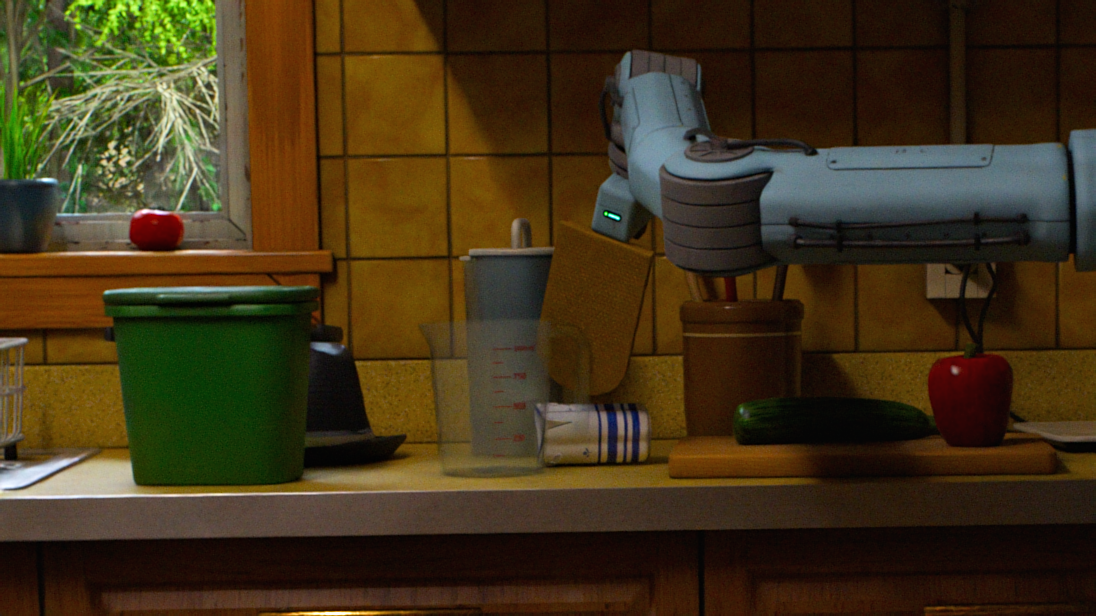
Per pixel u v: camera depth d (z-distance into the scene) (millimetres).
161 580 2896
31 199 3418
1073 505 2875
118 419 3432
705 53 3426
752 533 2908
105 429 3432
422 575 2904
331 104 3419
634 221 2992
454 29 3414
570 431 3087
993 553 2918
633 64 2942
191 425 2930
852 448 3003
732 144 2622
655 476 2981
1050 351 3459
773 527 2868
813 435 3069
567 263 3023
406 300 3448
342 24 3411
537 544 2903
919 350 3475
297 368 2955
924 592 2924
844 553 2914
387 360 3455
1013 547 2918
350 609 2905
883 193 2581
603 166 3437
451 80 3421
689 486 2861
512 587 2914
